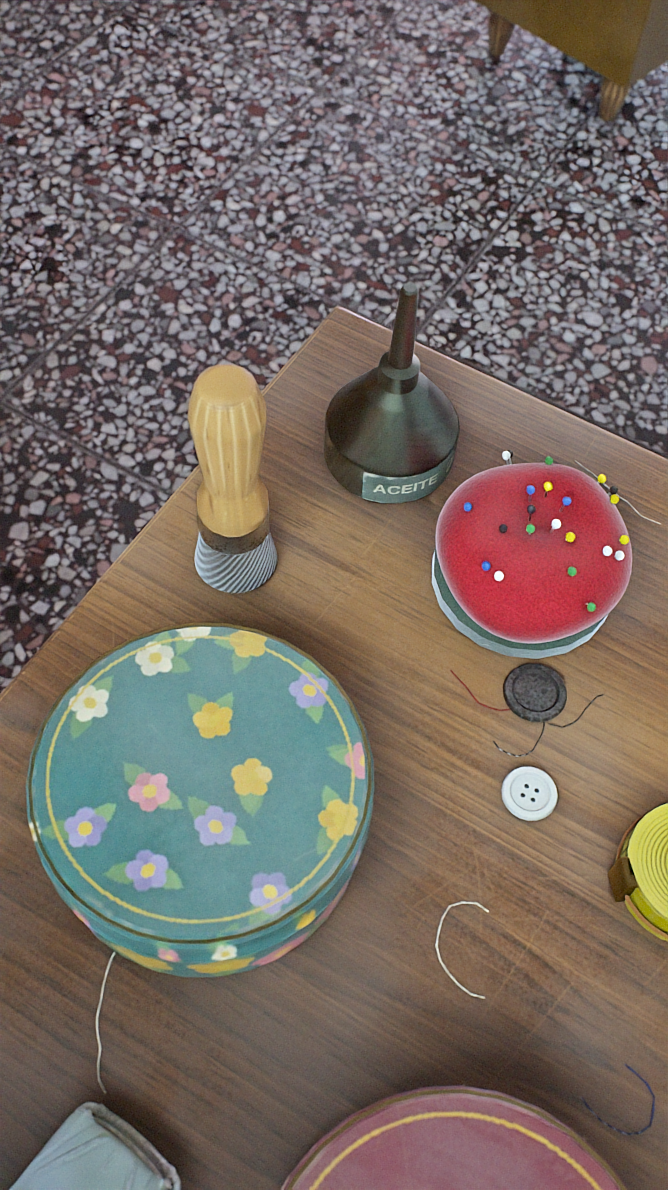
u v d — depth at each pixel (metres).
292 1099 0.324
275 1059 0.329
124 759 0.328
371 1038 0.333
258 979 0.341
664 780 0.380
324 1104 0.323
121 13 1.923
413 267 1.623
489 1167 0.276
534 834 0.368
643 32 1.644
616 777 0.380
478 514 0.385
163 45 1.880
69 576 1.327
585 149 1.778
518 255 1.644
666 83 1.876
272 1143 0.317
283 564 0.420
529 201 1.708
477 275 1.619
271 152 1.745
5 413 1.453
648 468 0.450
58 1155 0.292
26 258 1.603
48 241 1.623
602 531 0.383
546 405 0.466
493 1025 0.336
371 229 1.662
